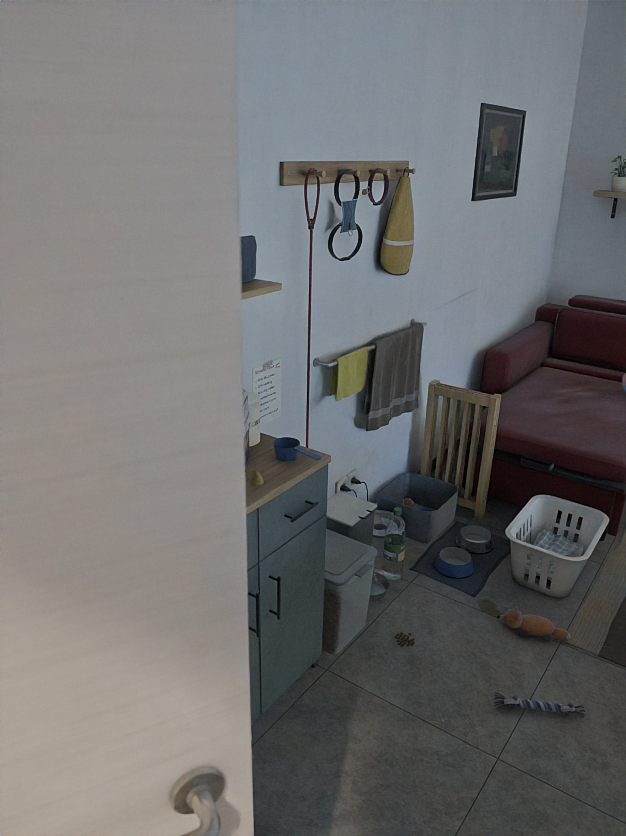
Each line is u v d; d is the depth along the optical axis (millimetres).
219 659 566
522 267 4016
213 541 519
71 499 451
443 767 1850
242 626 565
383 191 2477
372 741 1932
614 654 2272
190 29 381
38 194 375
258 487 1714
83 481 450
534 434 2992
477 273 3440
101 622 497
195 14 379
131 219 404
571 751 1901
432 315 3104
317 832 1662
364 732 1962
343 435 2680
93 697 518
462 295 3344
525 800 1752
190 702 568
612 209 4170
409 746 1917
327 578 2139
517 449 2985
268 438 1999
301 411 2383
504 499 3124
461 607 2514
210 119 405
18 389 408
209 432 483
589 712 2038
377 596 2530
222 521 517
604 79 3970
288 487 1753
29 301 393
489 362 3598
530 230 3977
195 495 497
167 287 430
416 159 2624
